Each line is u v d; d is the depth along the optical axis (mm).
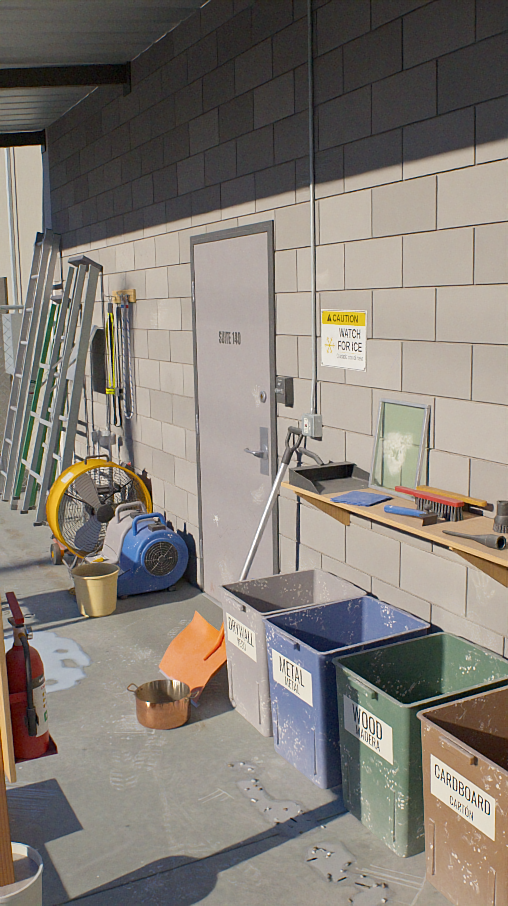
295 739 3273
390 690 3090
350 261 3623
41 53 5172
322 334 3871
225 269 4670
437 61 3020
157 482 5962
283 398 4152
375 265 3468
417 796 2704
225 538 5011
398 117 3238
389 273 3391
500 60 2742
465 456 3110
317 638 3506
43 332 7616
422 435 3252
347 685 2896
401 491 3204
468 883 2426
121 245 6162
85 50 5240
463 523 2946
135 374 6153
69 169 7151
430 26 3022
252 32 4170
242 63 4294
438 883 2566
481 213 2899
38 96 6357
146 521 5557
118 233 6198
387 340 3462
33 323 7592
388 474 3531
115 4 4410
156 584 5355
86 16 4551
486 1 2765
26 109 6767
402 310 3341
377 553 3656
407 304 3310
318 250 3838
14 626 2196
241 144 4388
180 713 3646
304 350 4032
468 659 3074
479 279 2940
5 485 7672
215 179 4698
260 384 4436
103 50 5297
